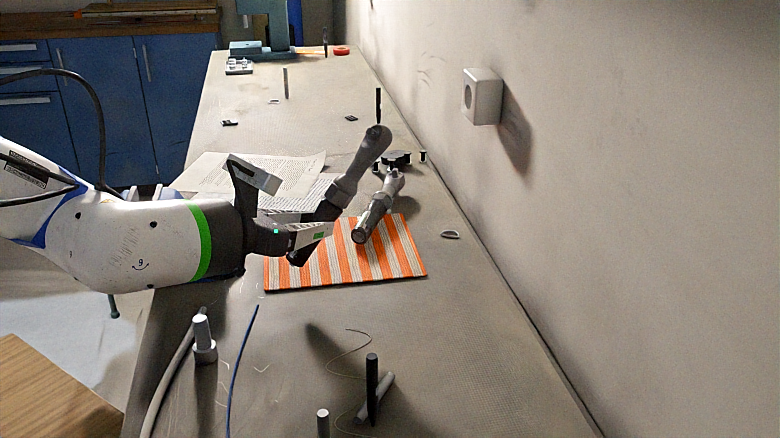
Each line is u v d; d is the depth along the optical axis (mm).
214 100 1840
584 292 793
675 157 587
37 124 2999
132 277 694
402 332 900
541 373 825
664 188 608
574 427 744
